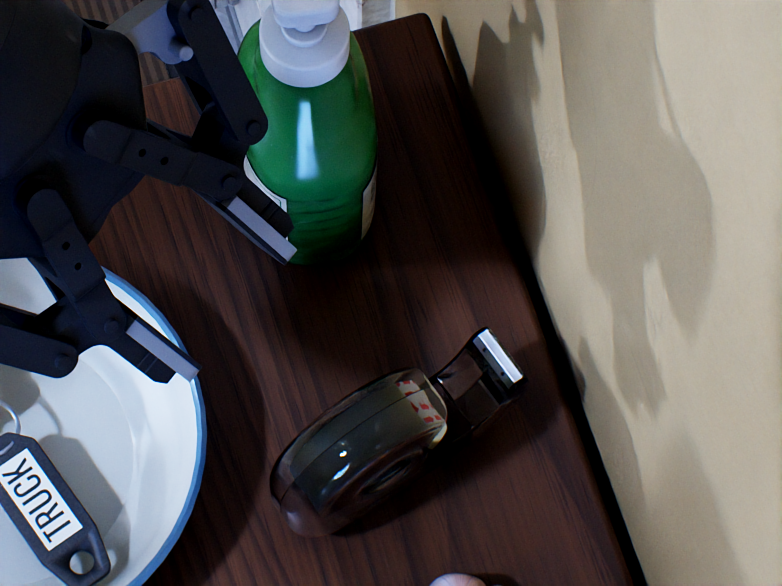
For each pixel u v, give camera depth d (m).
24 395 0.872
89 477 0.858
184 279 0.895
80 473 0.859
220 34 0.710
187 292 0.893
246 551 0.851
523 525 0.852
